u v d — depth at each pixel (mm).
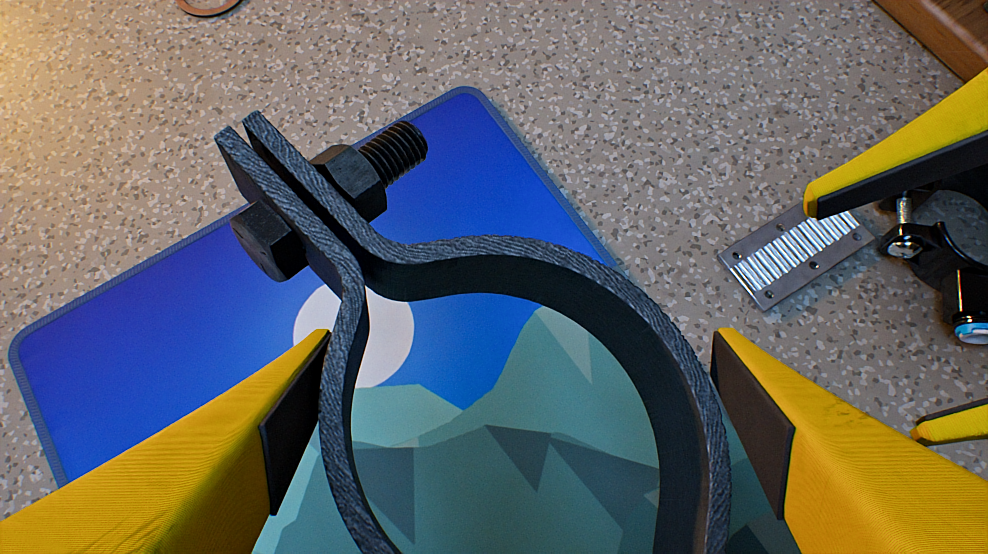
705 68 373
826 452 110
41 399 316
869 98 363
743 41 379
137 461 110
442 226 341
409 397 310
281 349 321
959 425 133
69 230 352
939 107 149
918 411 304
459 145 357
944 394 306
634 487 293
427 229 340
